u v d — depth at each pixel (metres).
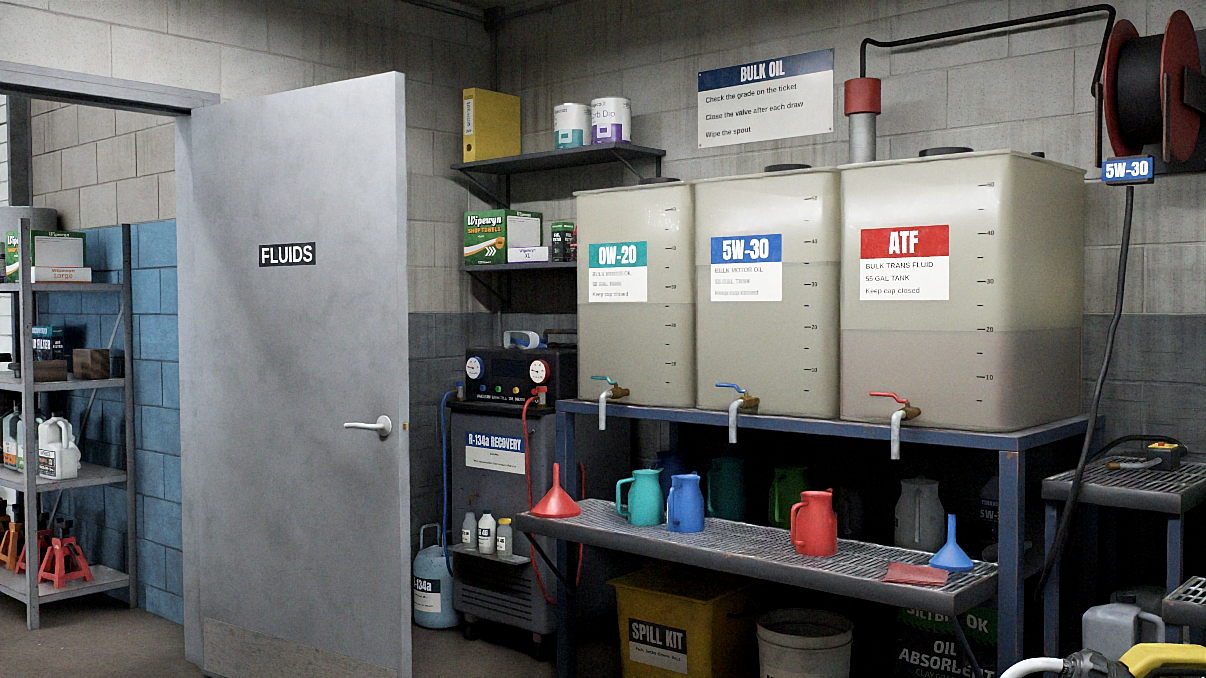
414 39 4.663
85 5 3.617
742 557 2.948
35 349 5.201
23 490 4.545
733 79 4.090
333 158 3.444
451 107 4.826
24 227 4.478
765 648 3.345
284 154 3.587
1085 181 3.256
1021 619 2.728
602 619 3.913
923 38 3.510
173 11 3.847
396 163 3.281
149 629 4.539
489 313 5.026
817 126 3.854
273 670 3.708
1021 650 2.732
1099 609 2.793
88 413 5.157
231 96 4.022
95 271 5.074
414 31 4.661
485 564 4.226
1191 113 2.900
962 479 3.538
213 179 3.822
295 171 3.557
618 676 3.941
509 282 4.944
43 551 4.951
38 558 4.884
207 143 3.836
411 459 4.696
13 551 5.047
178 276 4.090
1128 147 2.931
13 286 4.551
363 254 3.376
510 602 4.135
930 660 3.256
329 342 3.484
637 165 4.430
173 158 4.522
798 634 3.546
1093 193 3.238
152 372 4.708
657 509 3.362
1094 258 3.242
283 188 3.596
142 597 4.837
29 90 3.528
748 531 3.375
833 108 3.814
